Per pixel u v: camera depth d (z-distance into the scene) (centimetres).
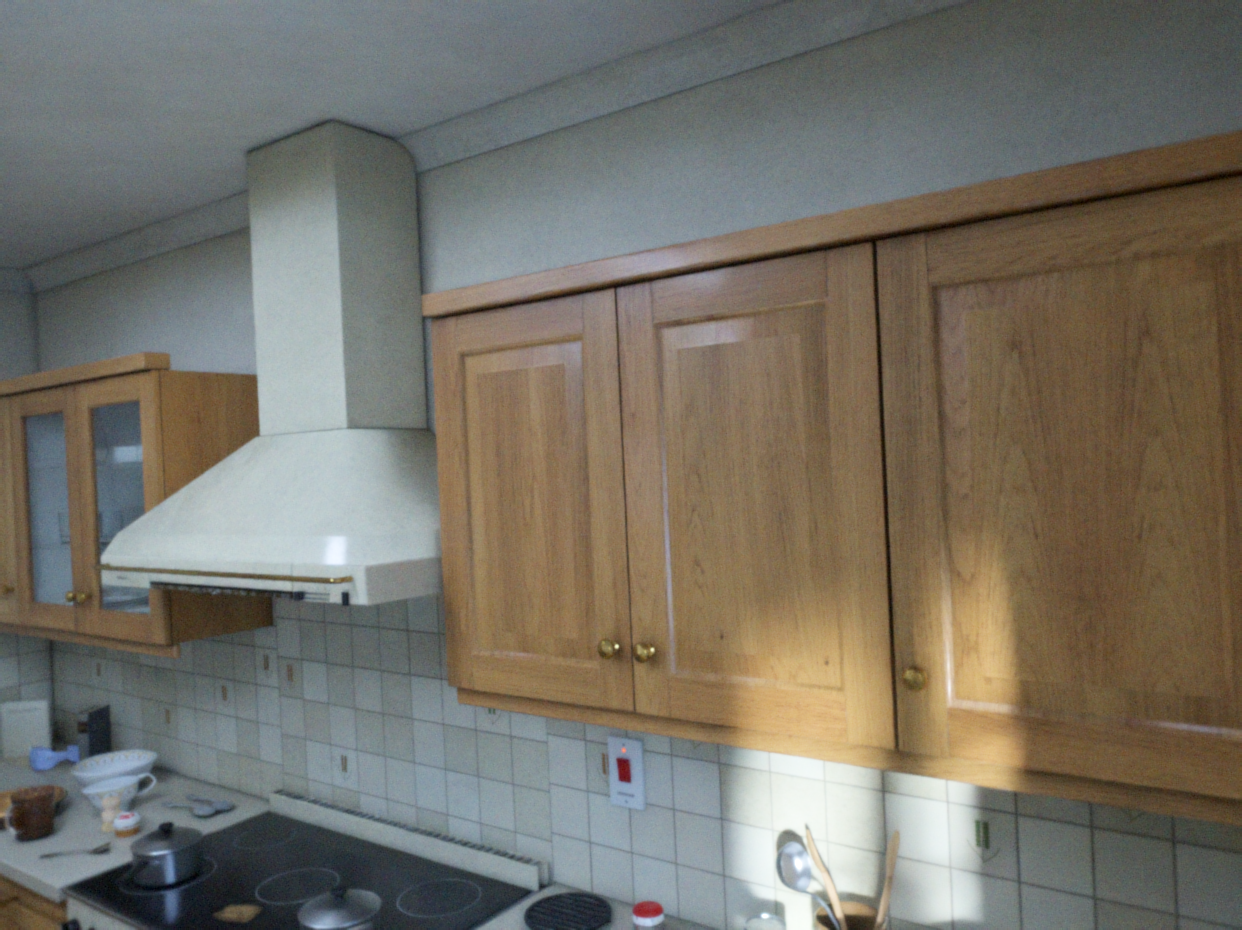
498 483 178.7
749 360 147.1
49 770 317.6
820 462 141.2
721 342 149.9
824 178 172.9
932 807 164.1
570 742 210.9
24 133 215.2
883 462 135.6
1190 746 114.0
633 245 197.9
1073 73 148.4
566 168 207.7
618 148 199.4
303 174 220.8
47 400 285.0
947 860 162.8
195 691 300.0
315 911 185.1
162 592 249.9
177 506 229.2
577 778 210.1
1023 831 155.4
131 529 233.0
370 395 220.3
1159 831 143.9
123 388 258.5
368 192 221.9
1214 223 110.9
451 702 232.6
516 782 220.8
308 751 266.8
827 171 172.5
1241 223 109.4
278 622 273.1
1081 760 121.0
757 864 184.4
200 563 208.5
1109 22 145.2
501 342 177.0
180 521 222.9
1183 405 113.4
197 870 228.1
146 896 217.3
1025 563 124.4
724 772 188.1
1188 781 114.2
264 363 231.9
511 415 176.3
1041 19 150.8
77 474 275.3
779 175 178.1
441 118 217.8
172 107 204.2
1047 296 122.0
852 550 138.1
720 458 150.6
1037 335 122.6
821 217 136.9
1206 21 137.9
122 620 262.7
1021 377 123.9
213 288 288.6
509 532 177.4
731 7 170.4
